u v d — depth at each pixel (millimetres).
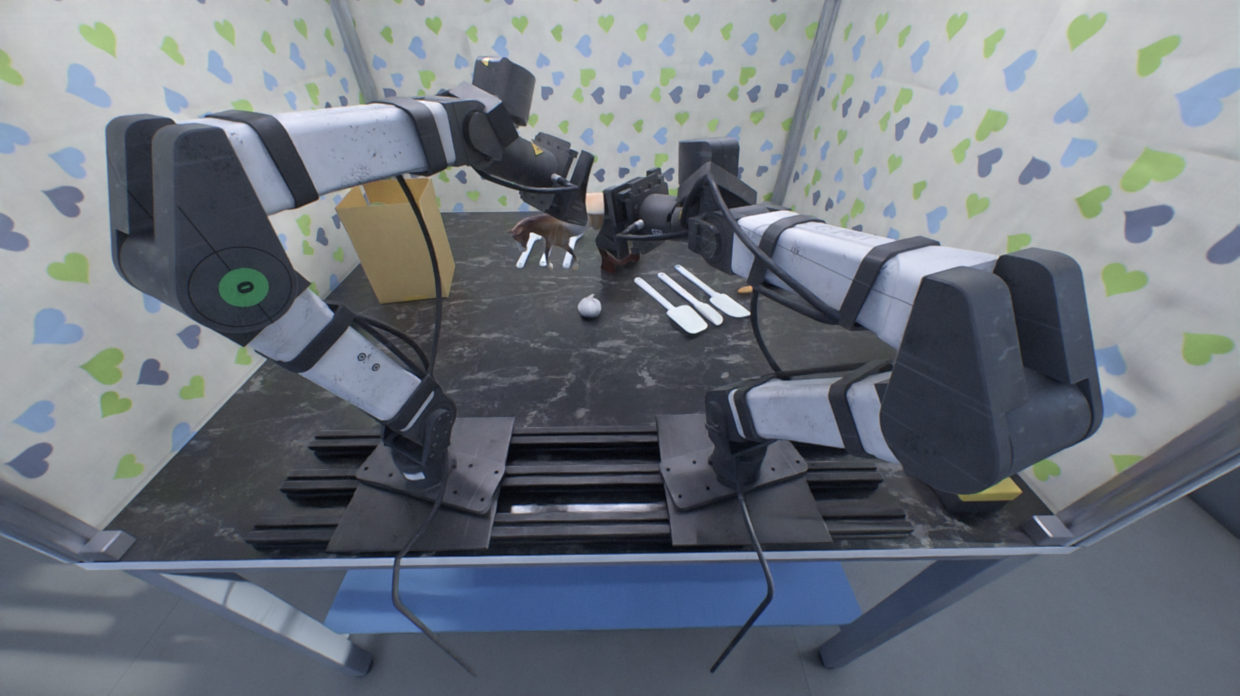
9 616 1119
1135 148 443
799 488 523
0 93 439
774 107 1160
